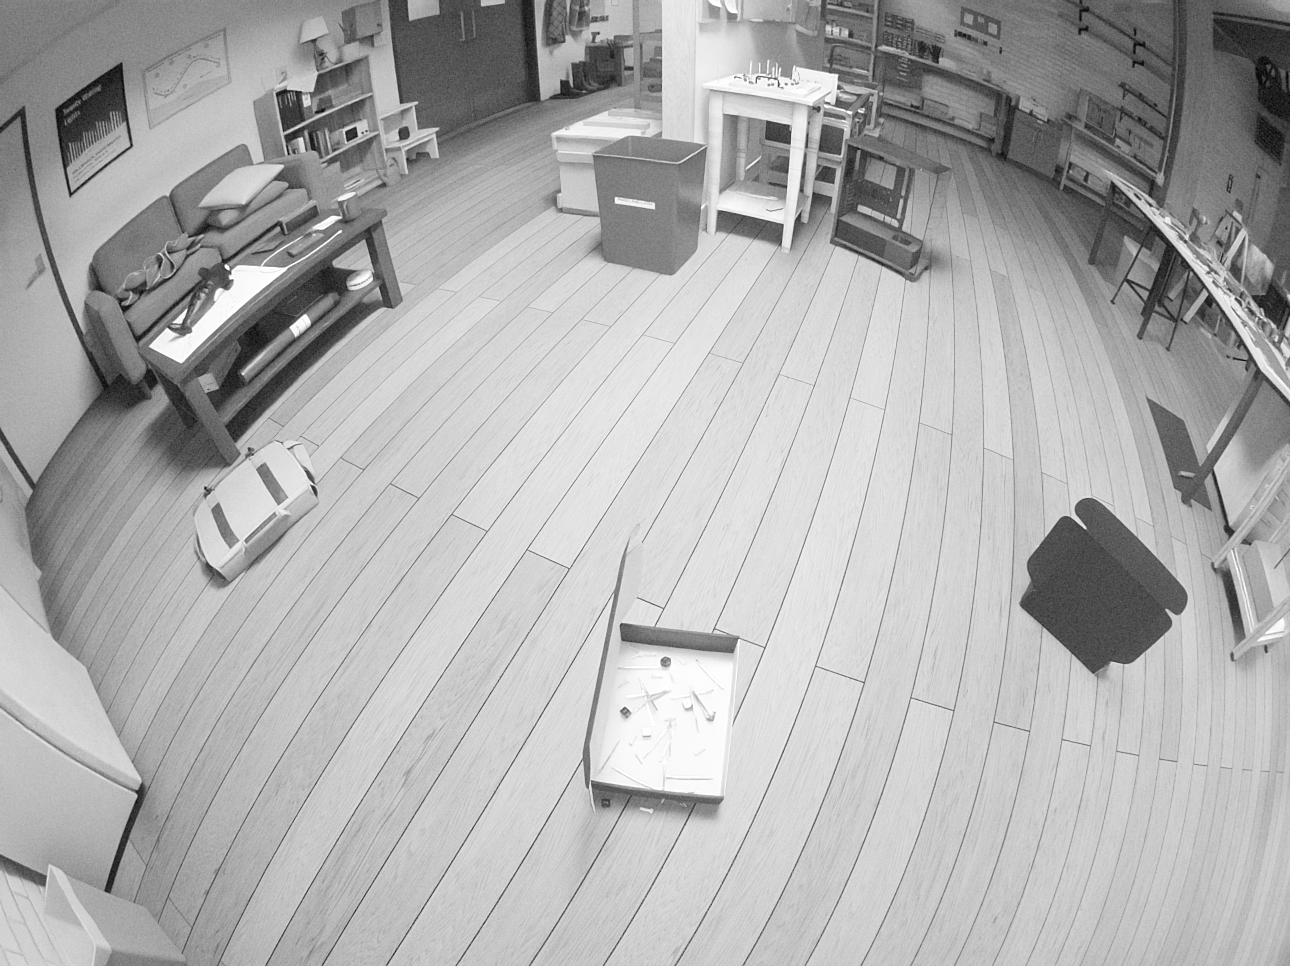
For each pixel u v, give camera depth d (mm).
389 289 1919
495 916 740
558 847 846
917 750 937
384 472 1435
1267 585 750
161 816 699
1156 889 476
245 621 1115
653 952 702
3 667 340
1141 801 695
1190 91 1083
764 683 1063
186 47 1270
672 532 1307
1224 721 720
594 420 1547
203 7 1157
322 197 2285
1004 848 748
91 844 435
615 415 1559
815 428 1522
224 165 1956
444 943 684
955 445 1482
